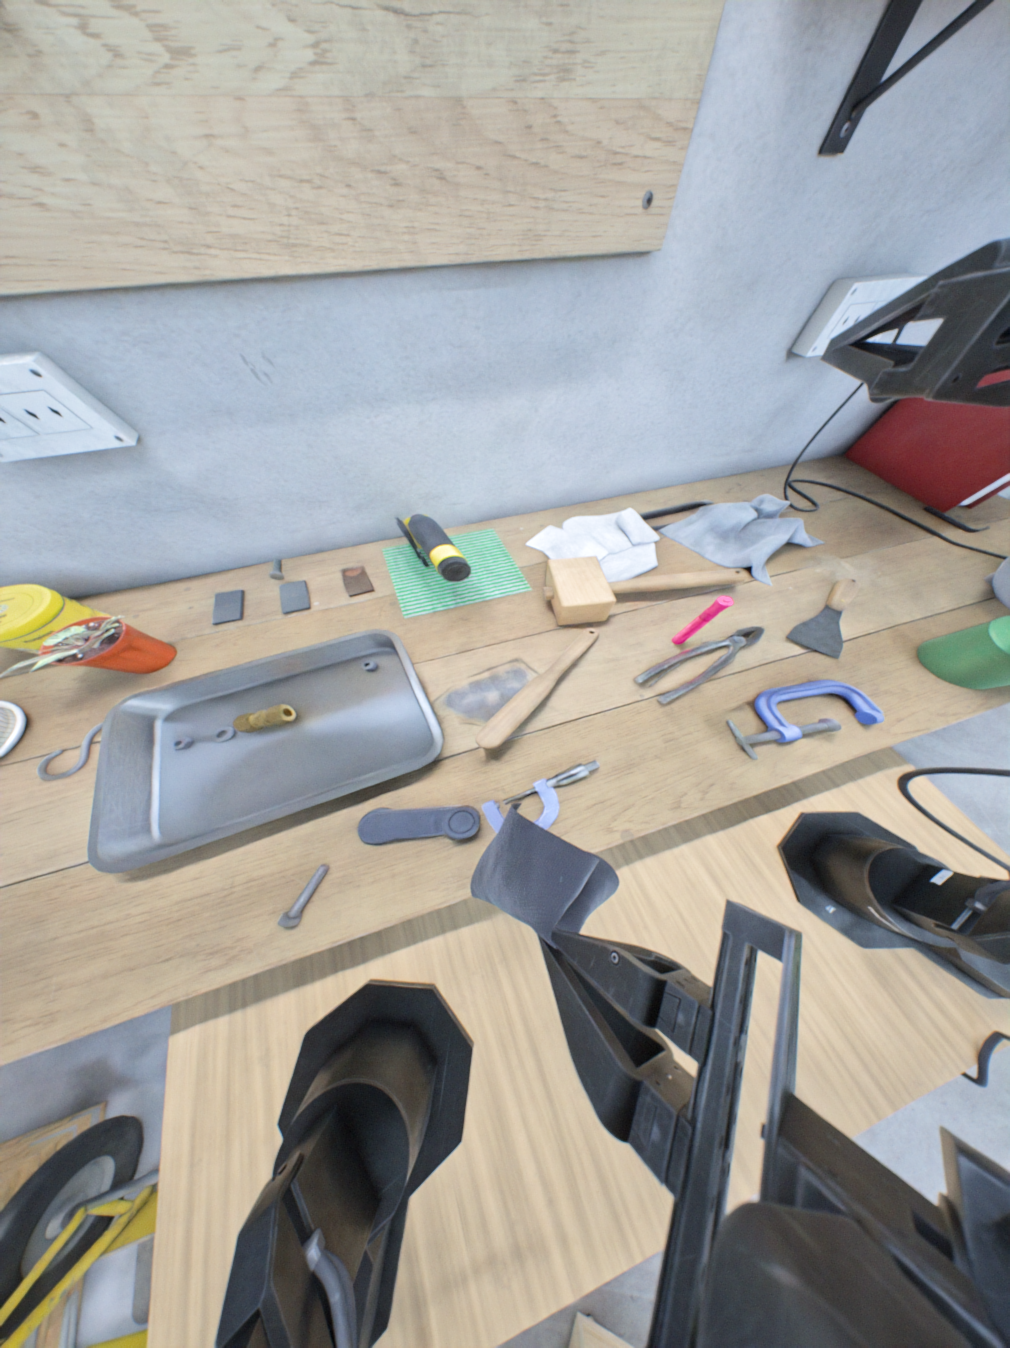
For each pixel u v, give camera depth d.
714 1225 0.098
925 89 0.267
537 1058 0.350
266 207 0.224
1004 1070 0.761
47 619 0.374
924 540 0.541
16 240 0.210
